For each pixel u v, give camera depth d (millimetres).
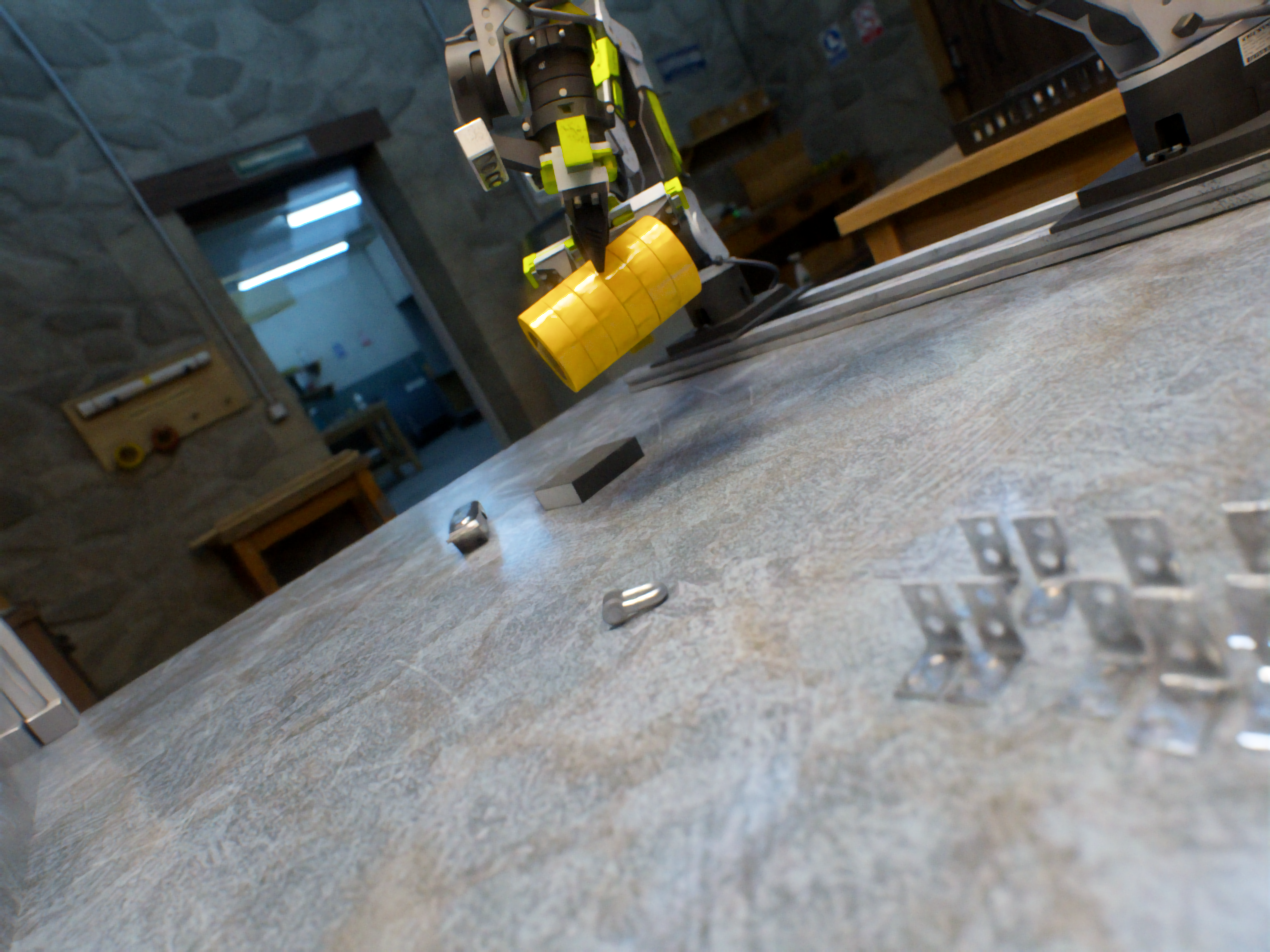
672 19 6292
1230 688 243
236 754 634
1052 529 318
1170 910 198
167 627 4094
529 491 1013
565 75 694
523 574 697
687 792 320
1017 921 211
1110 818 225
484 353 5274
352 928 349
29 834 701
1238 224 627
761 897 256
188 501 4191
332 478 4174
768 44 6501
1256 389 394
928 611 319
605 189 655
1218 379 420
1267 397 383
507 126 5411
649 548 599
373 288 12947
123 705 1022
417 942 319
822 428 662
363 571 1061
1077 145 1508
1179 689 251
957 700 292
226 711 762
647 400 1206
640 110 1137
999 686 288
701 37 6443
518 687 488
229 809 539
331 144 4748
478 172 713
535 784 380
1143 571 297
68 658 2493
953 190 1699
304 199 8582
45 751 995
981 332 692
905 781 271
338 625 856
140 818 609
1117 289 624
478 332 5190
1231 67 664
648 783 338
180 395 4193
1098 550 336
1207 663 247
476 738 454
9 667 1054
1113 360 505
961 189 1687
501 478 1204
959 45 5502
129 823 611
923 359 702
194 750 699
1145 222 709
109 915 484
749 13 6482
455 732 475
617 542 650
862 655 347
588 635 507
